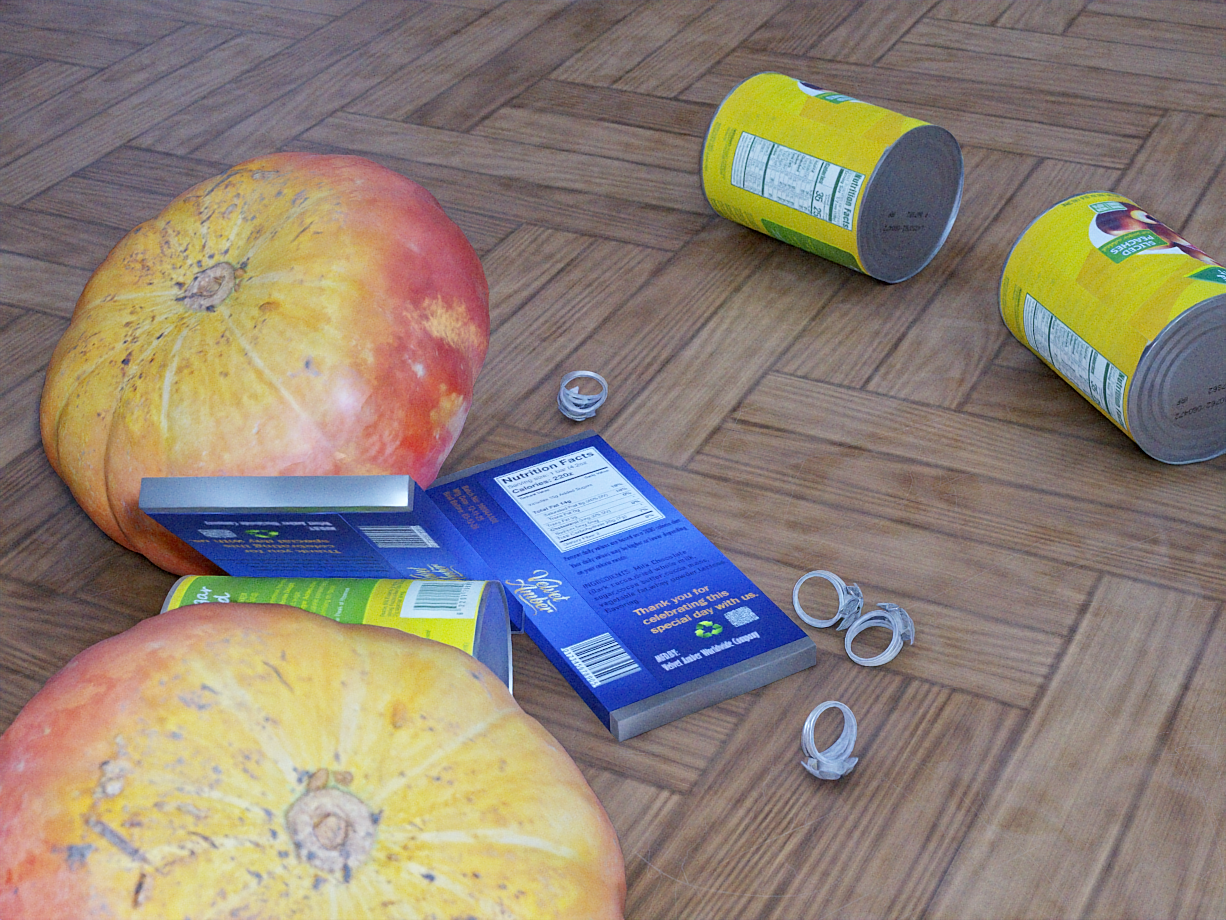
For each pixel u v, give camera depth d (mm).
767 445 817
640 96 1138
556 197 1029
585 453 801
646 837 626
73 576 761
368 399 688
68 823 462
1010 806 631
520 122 1114
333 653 514
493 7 1274
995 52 1170
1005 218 984
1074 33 1190
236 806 478
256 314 705
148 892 453
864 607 722
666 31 1224
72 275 978
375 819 491
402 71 1188
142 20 1284
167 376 703
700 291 934
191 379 697
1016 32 1196
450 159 1076
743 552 754
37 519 796
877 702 677
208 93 1172
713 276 946
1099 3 1230
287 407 686
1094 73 1136
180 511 566
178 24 1274
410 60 1202
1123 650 694
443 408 710
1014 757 650
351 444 689
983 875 606
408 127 1115
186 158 1093
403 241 716
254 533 586
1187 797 630
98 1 1319
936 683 684
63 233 1019
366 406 688
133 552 773
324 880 476
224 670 498
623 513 764
